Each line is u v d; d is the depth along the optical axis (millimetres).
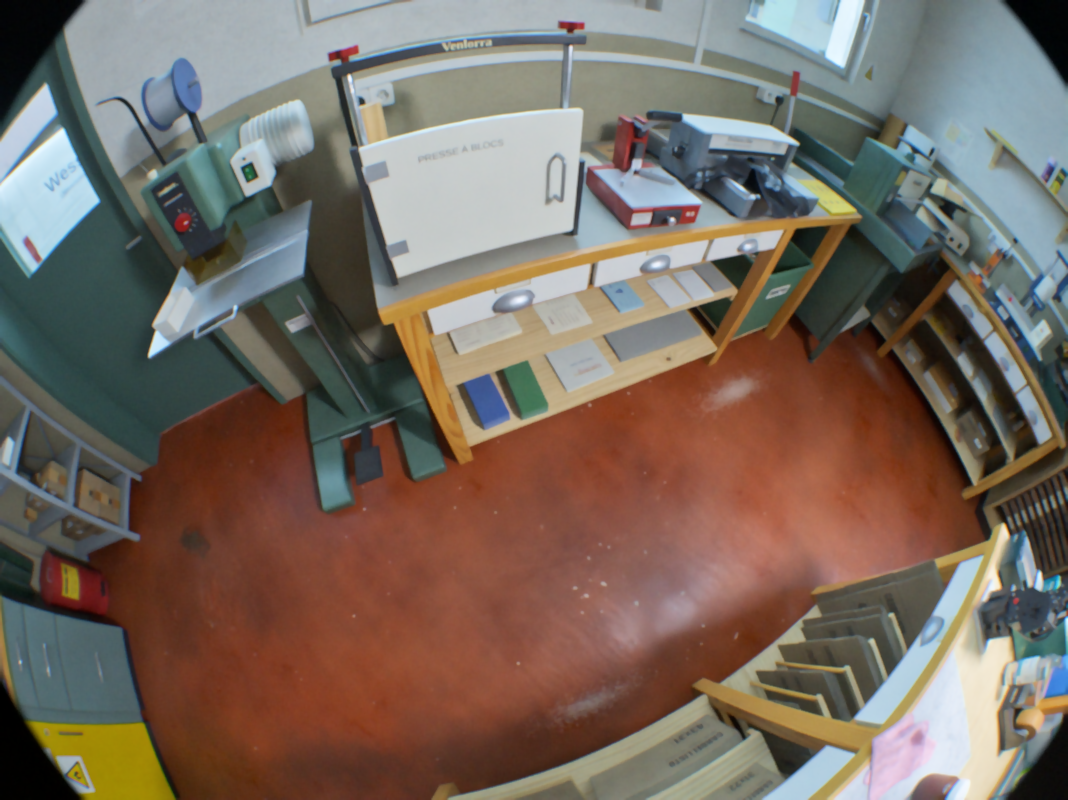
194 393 1356
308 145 582
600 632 1112
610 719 943
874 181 927
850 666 640
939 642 336
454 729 907
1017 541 309
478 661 1048
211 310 494
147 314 911
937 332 1357
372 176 462
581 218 802
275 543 1194
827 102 1152
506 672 1032
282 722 811
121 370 967
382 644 1050
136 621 840
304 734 804
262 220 662
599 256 758
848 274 1311
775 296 1428
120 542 1026
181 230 390
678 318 1628
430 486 1365
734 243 943
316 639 1024
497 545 1264
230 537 1176
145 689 659
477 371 1081
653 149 1014
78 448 783
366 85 674
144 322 922
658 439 1490
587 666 1049
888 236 986
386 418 1467
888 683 367
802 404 1597
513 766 841
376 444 1443
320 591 1122
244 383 1512
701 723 788
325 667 972
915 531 1221
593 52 810
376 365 1557
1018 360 793
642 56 854
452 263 708
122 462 1121
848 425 1541
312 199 891
